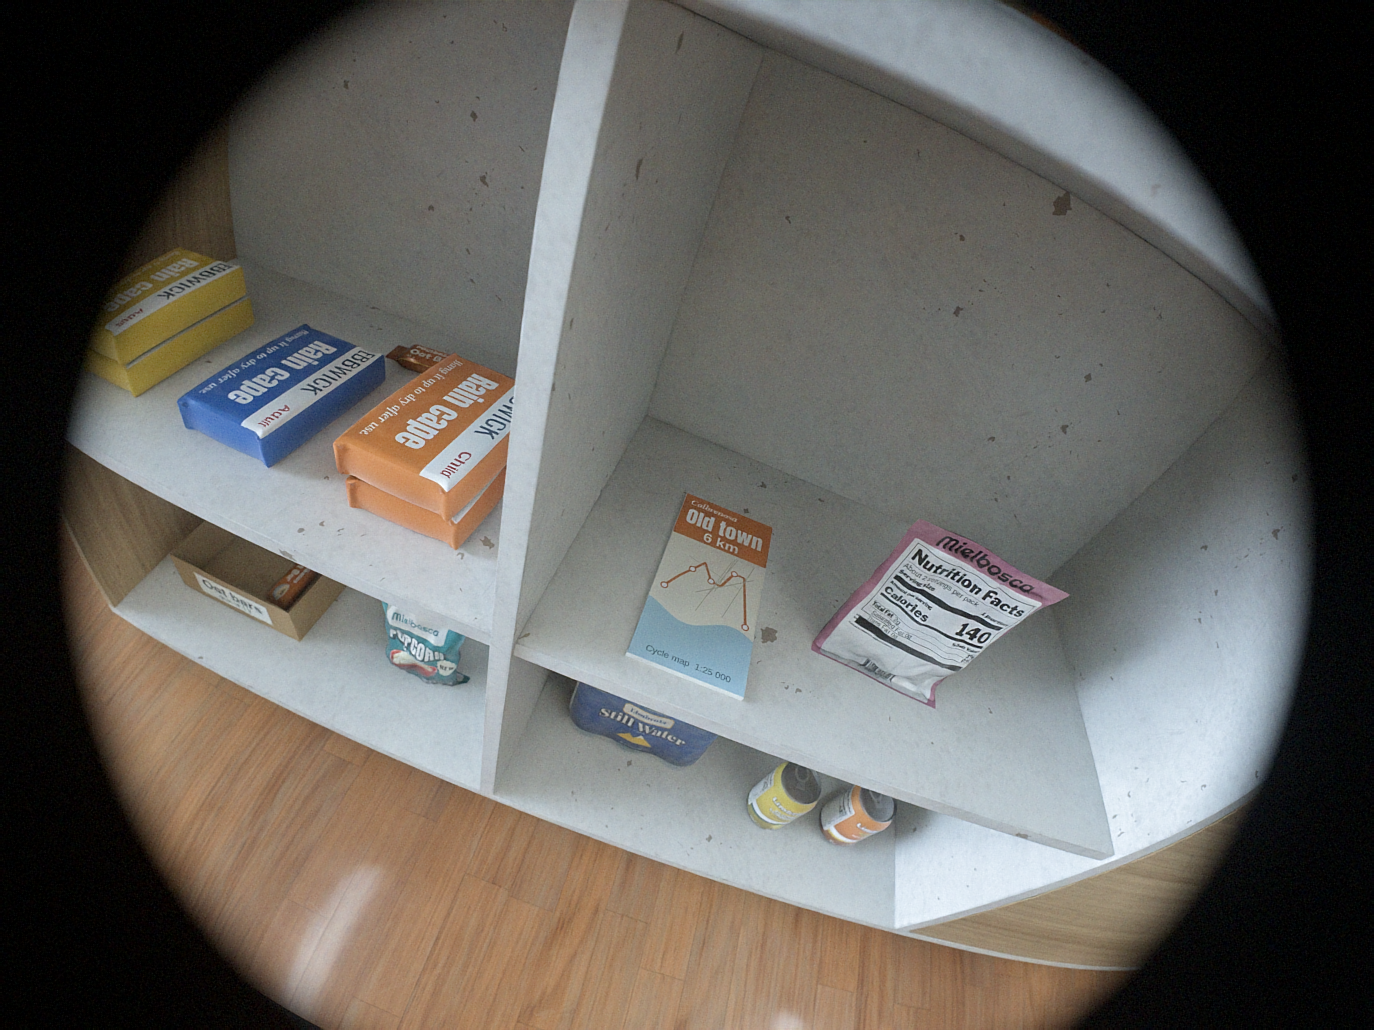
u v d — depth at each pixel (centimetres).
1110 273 44.2
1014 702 52.4
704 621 46.7
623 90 17.4
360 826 66.5
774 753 42.6
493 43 43.1
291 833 63.0
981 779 44.9
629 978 64.5
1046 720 52.0
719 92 31.6
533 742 71.2
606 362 33.4
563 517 39.8
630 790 70.9
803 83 41.0
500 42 43.0
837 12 11.5
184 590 68.2
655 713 64.4
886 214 46.3
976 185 42.9
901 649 45.3
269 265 63.2
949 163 42.3
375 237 58.1
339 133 50.7
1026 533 64.4
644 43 17.1
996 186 42.5
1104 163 12.0
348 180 54.1
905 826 75.9
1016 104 11.8
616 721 68.6
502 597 36.3
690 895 73.7
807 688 46.0
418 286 61.2
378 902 61.5
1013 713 51.3
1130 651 51.3
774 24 12.1
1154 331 46.1
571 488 38.4
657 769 73.9
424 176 52.5
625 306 32.2
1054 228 43.3
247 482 42.1
